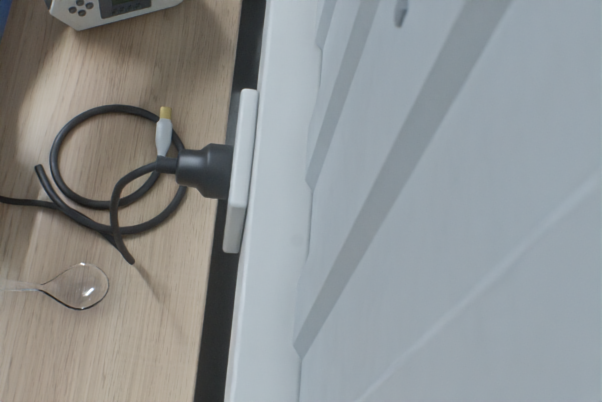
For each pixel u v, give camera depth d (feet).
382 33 0.984
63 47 2.656
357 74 1.156
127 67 2.653
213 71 2.686
